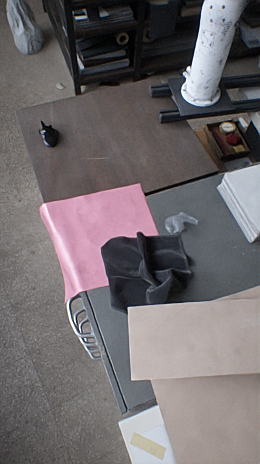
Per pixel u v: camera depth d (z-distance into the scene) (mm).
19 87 2184
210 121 2085
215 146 1321
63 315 1488
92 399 1332
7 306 1499
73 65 1942
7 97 2136
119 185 900
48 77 2239
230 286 775
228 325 628
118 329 721
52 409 1310
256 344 613
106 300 751
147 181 909
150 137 986
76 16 1768
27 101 2123
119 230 835
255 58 2407
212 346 610
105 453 1246
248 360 599
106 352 701
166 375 592
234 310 642
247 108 1028
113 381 674
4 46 2389
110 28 1818
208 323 630
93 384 1358
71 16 1693
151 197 885
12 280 1557
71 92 2174
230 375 677
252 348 610
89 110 1032
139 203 874
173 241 823
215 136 1370
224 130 1354
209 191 900
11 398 1324
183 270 783
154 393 664
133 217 854
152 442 622
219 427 632
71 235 823
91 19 1724
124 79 2250
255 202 808
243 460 608
